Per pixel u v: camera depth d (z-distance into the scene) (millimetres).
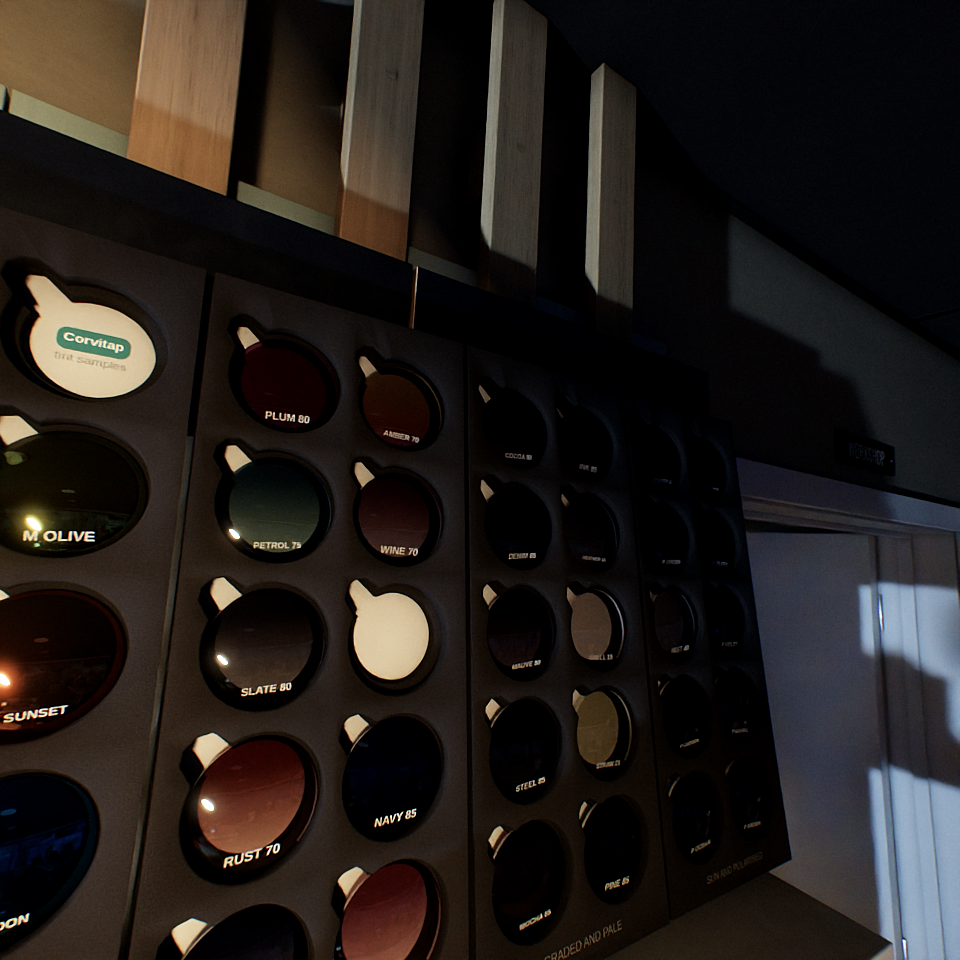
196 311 288
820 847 1373
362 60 423
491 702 357
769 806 477
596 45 573
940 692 1244
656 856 387
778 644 1510
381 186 424
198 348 308
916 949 1239
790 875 1424
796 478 851
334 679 289
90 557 241
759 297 861
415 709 310
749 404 818
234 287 303
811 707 1422
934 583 1274
